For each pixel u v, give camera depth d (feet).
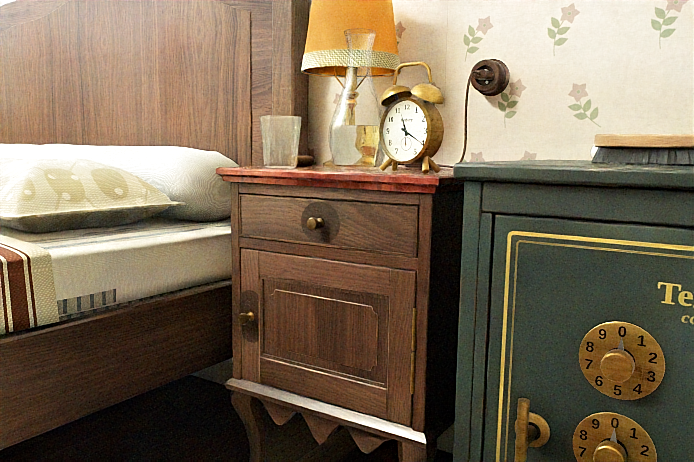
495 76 3.832
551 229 2.398
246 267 3.676
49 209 3.468
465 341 2.645
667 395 2.236
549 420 2.485
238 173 3.546
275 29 4.534
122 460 4.212
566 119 3.765
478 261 2.581
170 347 3.778
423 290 3.042
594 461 2.309
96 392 3.357
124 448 4.378
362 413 3.340
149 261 3.720
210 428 4.707
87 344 3.283
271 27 4.625
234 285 3.742
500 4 3.907
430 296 3.052
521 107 3.905
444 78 4.166
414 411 3.146
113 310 3.446
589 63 3.659
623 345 2.291
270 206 3.523
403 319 3.126
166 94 5.307
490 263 2.552
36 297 3.086
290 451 4.371
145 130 5.504
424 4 4.186
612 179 2.219
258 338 3.686
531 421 2.507
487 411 2.629
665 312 2.210
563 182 2.317
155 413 4.955
